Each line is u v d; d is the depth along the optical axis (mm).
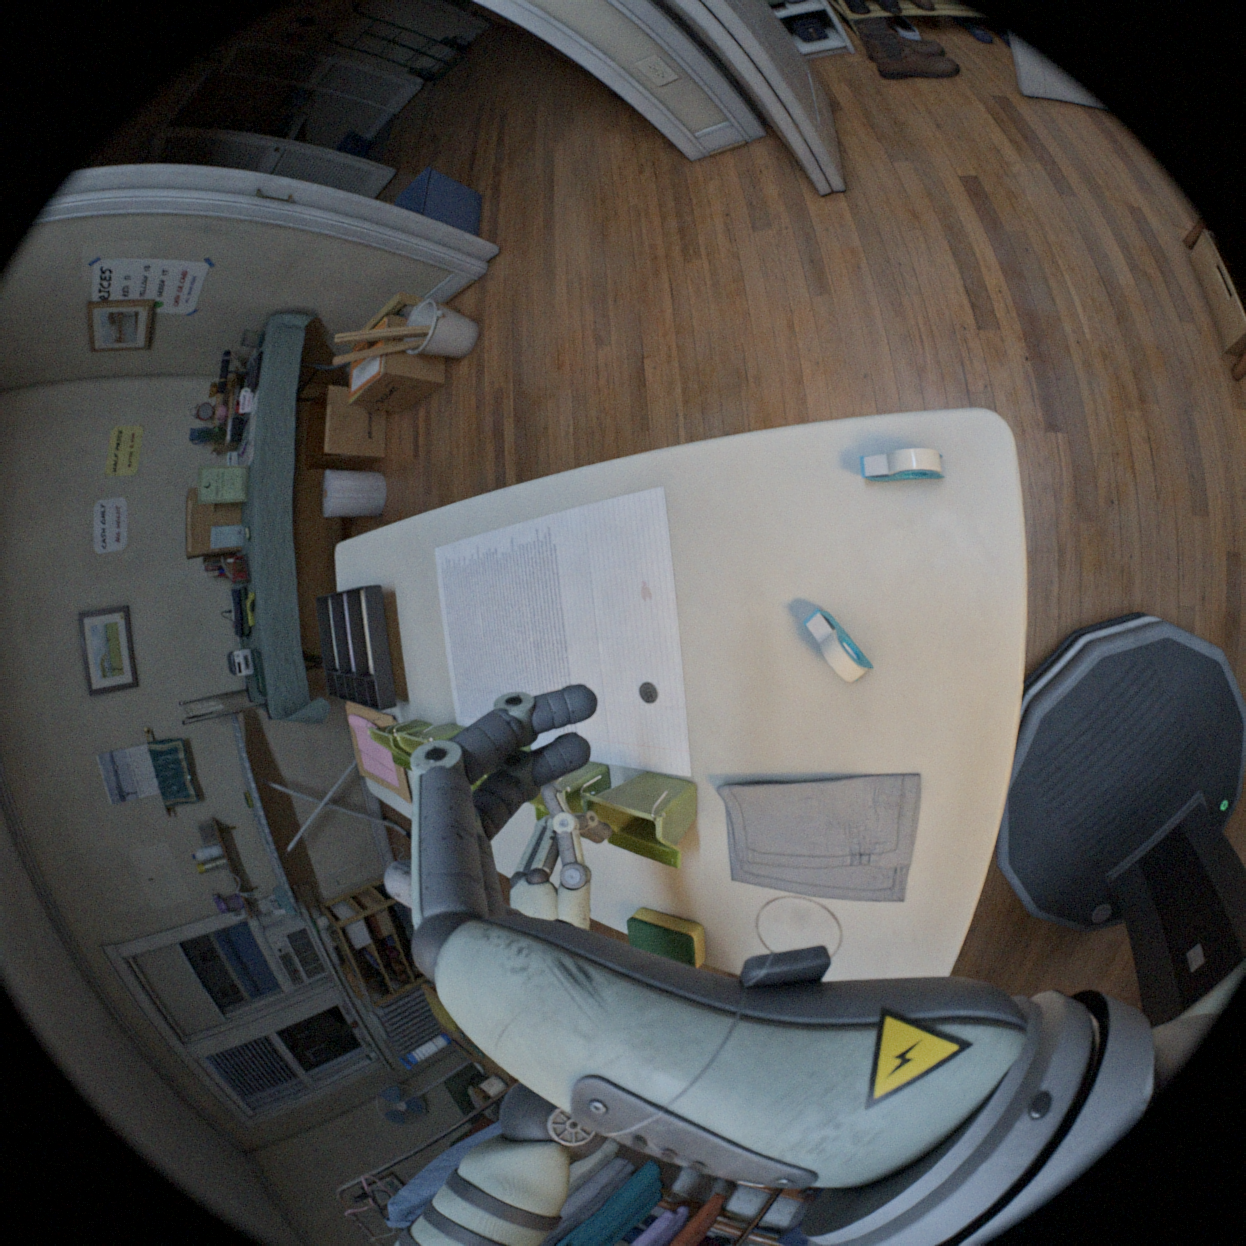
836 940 405
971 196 623
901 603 349
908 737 355
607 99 1147
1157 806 439
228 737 2080
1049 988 702
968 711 322
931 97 531
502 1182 146
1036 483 740
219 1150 879
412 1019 2656
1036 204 515
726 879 480
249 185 738
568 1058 53
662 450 465
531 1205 134
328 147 2439
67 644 1285
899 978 53
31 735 1043
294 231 1046
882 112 650
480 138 1608
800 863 423
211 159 1164
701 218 1081
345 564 965
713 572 449
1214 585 456
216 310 1295
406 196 1534
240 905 1888
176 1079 1108
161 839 1653
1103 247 439
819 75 692
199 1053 1361
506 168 1518
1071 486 687
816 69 685
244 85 1051
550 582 577
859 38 501
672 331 1212
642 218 1192
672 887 527
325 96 1720
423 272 1569
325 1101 1994
